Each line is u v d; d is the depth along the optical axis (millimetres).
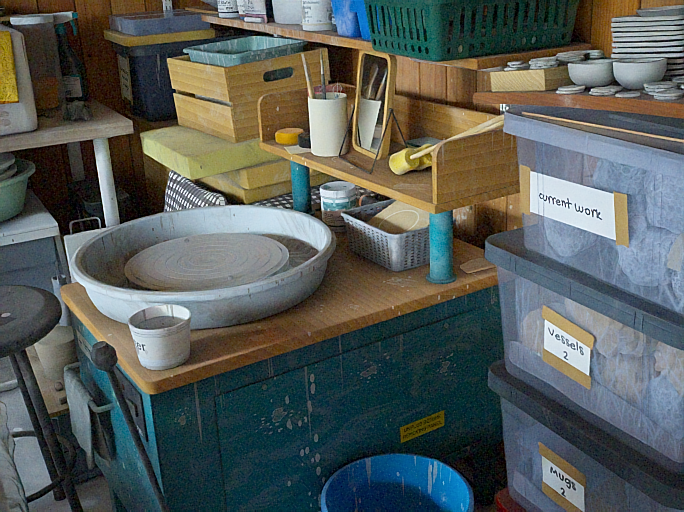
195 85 2285
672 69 1303
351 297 1602
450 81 1975
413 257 1711
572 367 1316
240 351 1414
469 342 1726
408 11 1502
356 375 1588
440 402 1728
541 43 1504
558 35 1514
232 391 1448
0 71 2166
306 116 2099
